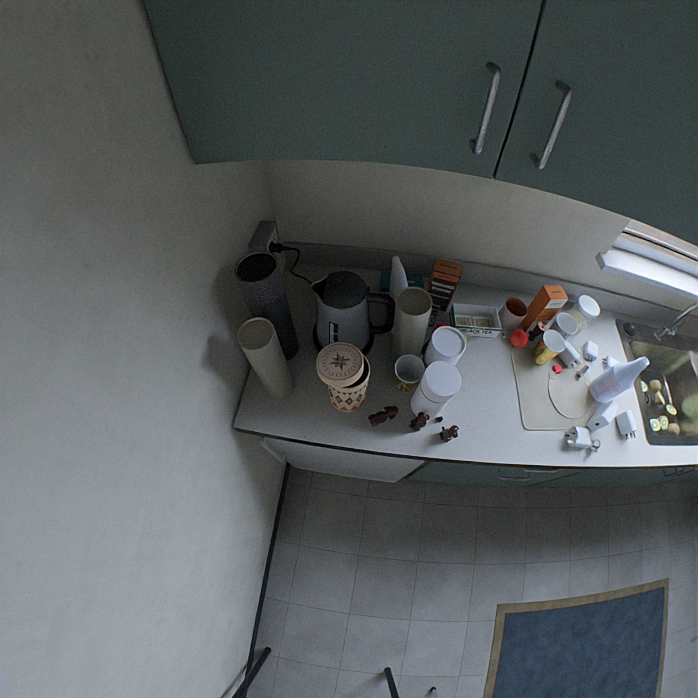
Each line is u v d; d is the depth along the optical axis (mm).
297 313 964
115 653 305
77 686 210
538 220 750
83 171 255
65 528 270
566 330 833
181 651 505
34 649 173
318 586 1278
